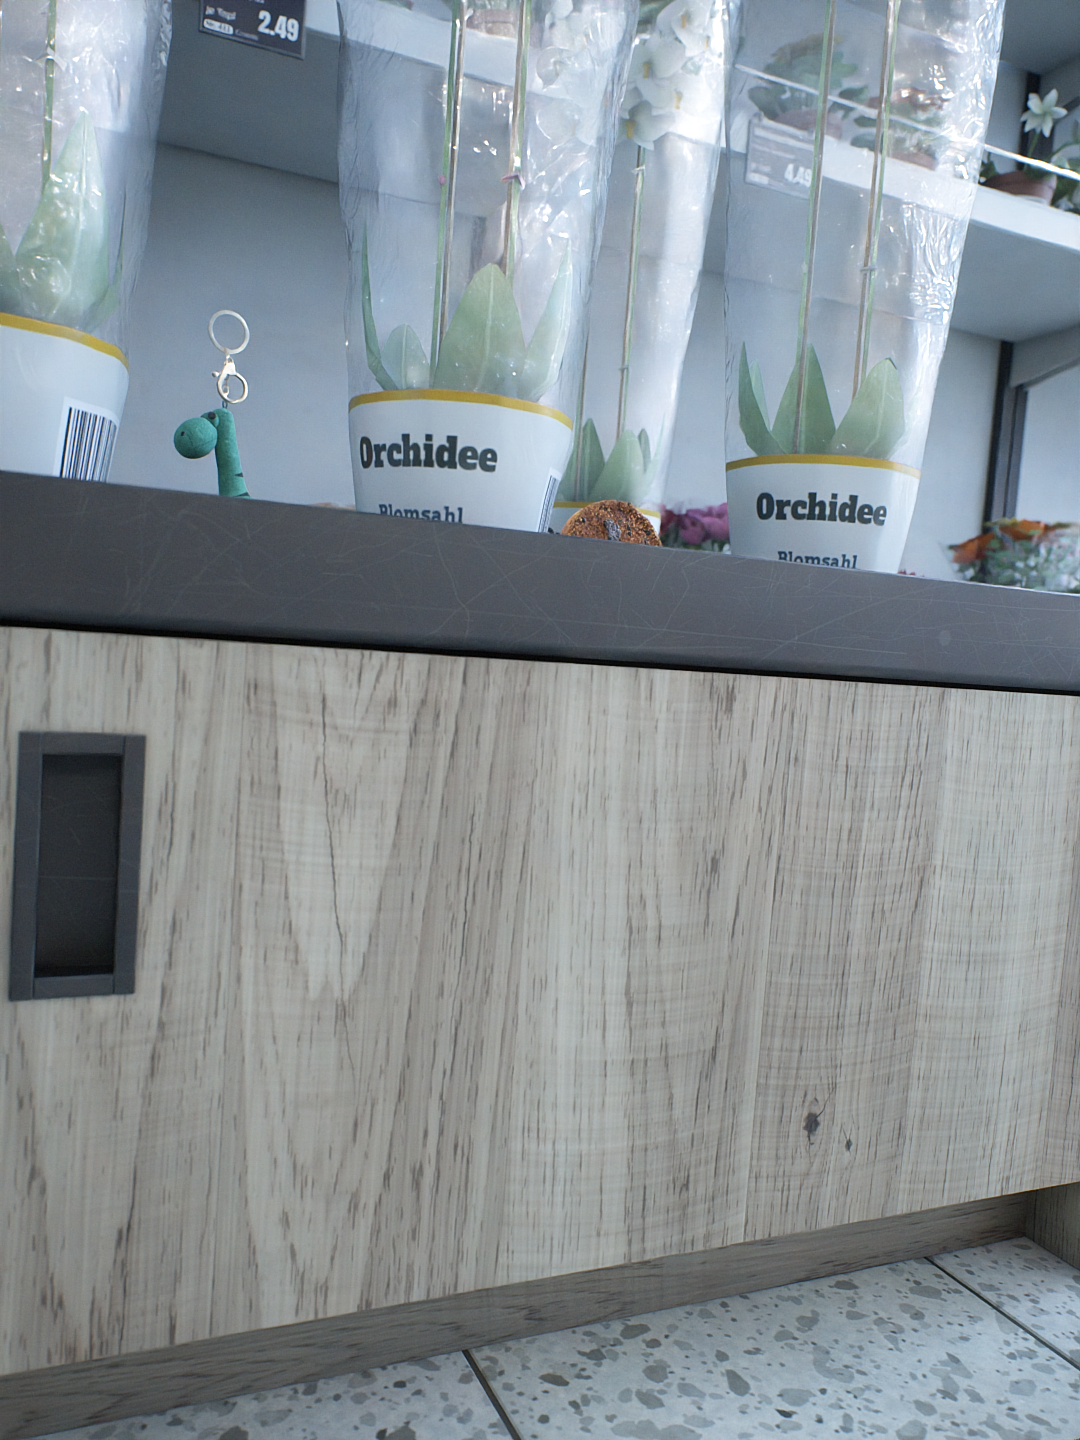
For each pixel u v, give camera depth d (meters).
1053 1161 0.657
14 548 0.401
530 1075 0.512
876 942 0.587
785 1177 0.578
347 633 0.454
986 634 0.589
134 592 0.419
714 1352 0.584
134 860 0.432
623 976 0.527
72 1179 0.436
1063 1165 0.661
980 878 0.612
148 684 0.430
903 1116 0.606
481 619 0.475
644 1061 0.536
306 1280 0.478
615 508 0.586
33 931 0.420
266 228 1.567
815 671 0.552
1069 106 2.049
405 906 0.480
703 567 0.516
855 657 0.556
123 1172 0.443
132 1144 0.444
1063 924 0.641
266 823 0.453
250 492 1.593
